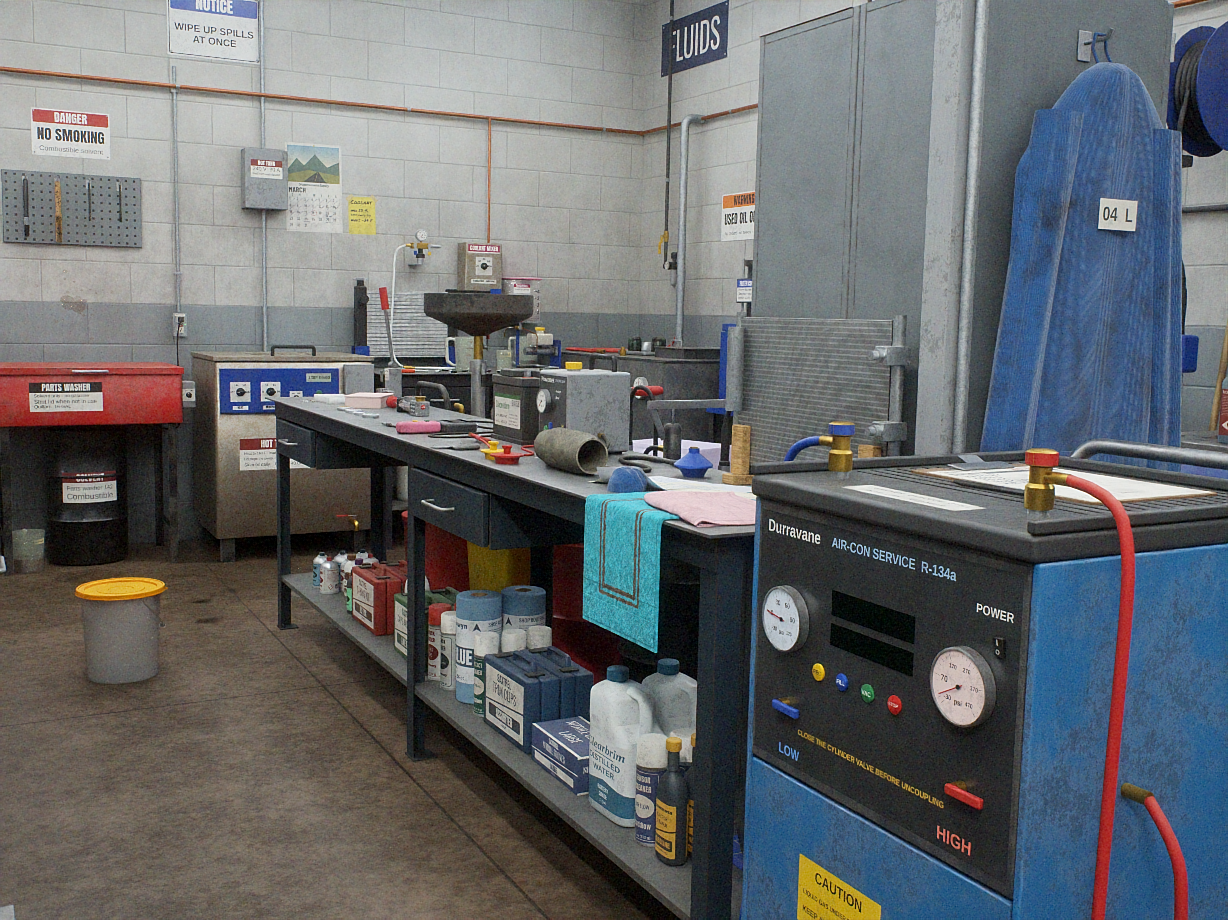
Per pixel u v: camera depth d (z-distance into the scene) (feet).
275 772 10.612
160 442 20.277
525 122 22.943
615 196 24.138
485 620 10.416
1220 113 12.179
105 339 20.033
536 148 23.239
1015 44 6.687
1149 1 7.138
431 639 11.137
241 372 18.823
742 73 21.208
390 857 9.014
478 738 9.668
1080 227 6.670
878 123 7.349
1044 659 4.093
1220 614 4.510
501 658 9.879
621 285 24.416
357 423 11.986
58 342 19.707
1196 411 13.686
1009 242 6.825
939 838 4.502
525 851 9.162
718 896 6.695
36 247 19.409
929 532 4.448
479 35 22.468
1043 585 4.053
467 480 9.524
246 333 21.082
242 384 18.848
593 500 7.398
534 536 9.382
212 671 13.499
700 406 10.556
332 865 8.866
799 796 5.255
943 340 6.604
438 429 11.188
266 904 8.267
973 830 4.348
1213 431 12.343
